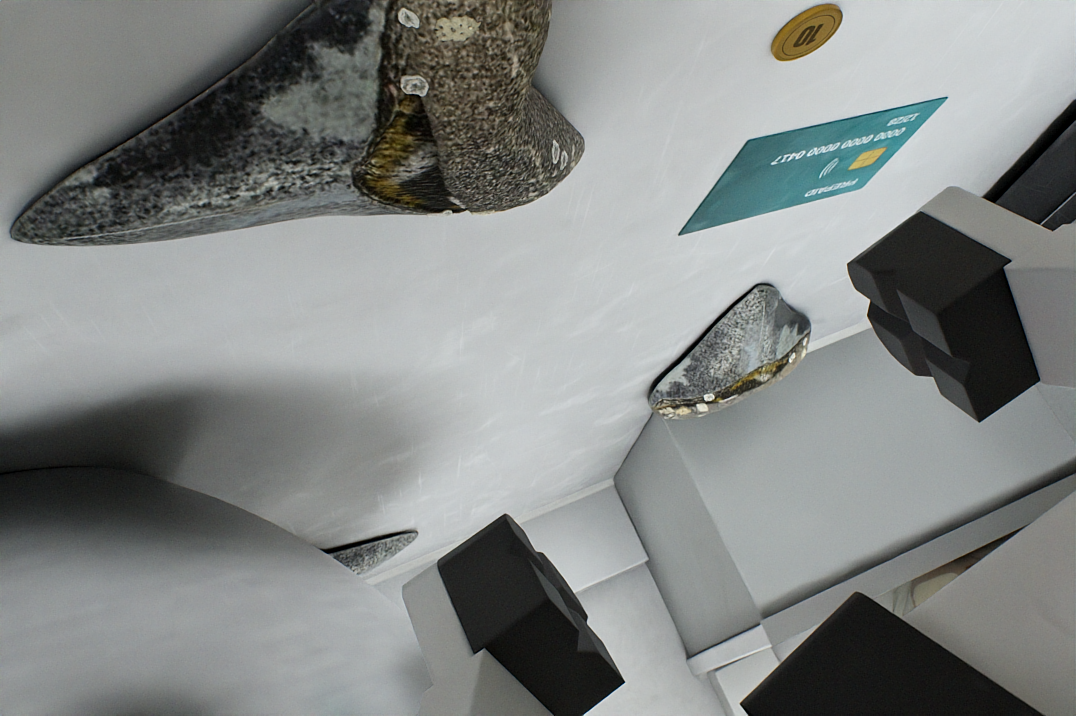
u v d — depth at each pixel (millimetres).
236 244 249
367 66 188
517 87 197
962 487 584
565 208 308
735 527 562
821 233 431
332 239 266
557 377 456
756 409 589
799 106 313
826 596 548
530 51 193
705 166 323
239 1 180
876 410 597
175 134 195
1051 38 348
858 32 286
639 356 480
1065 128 443
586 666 112
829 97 316
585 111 262
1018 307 109
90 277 236
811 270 473
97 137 196
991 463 592
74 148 196
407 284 309
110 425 309
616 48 243
